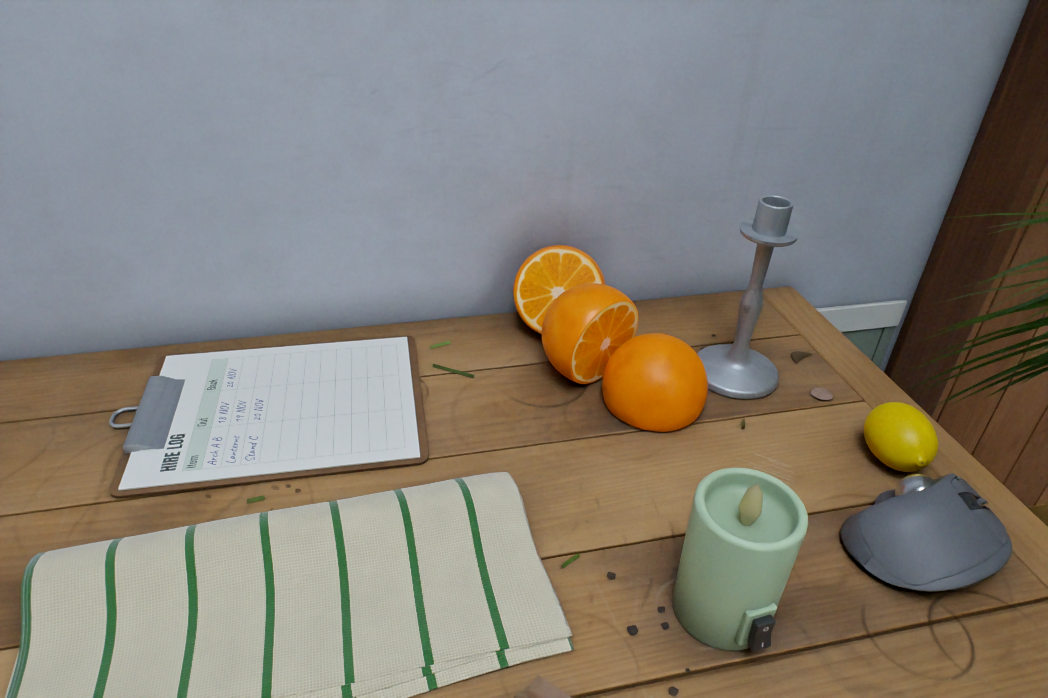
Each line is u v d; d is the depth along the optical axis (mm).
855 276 926
